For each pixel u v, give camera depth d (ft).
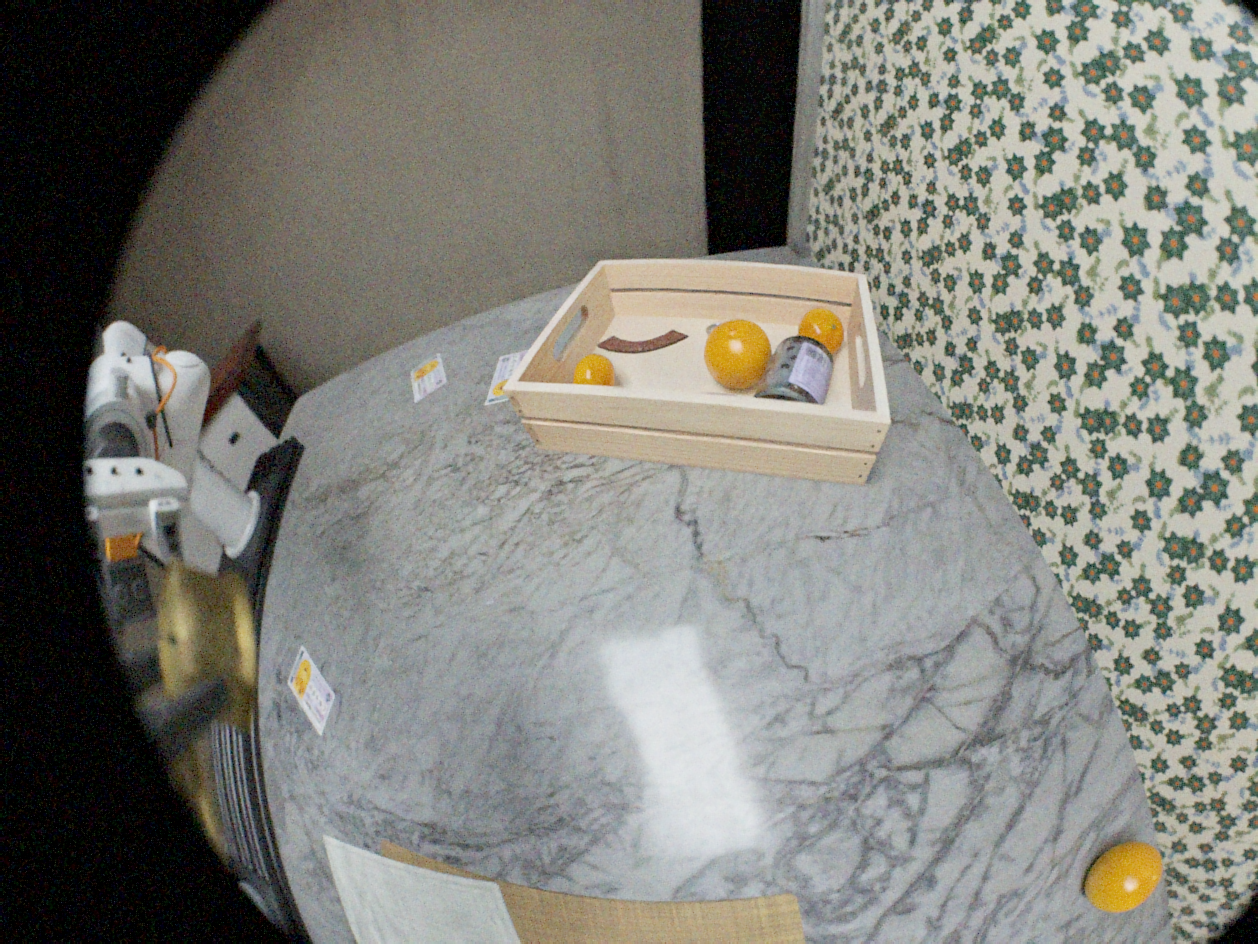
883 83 1.158
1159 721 0.645
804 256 2.390
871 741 0.896
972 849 0.654
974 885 0.573
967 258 1.222
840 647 1.063
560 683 0.963
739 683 1.001
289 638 0.815
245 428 1.721
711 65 3.100
